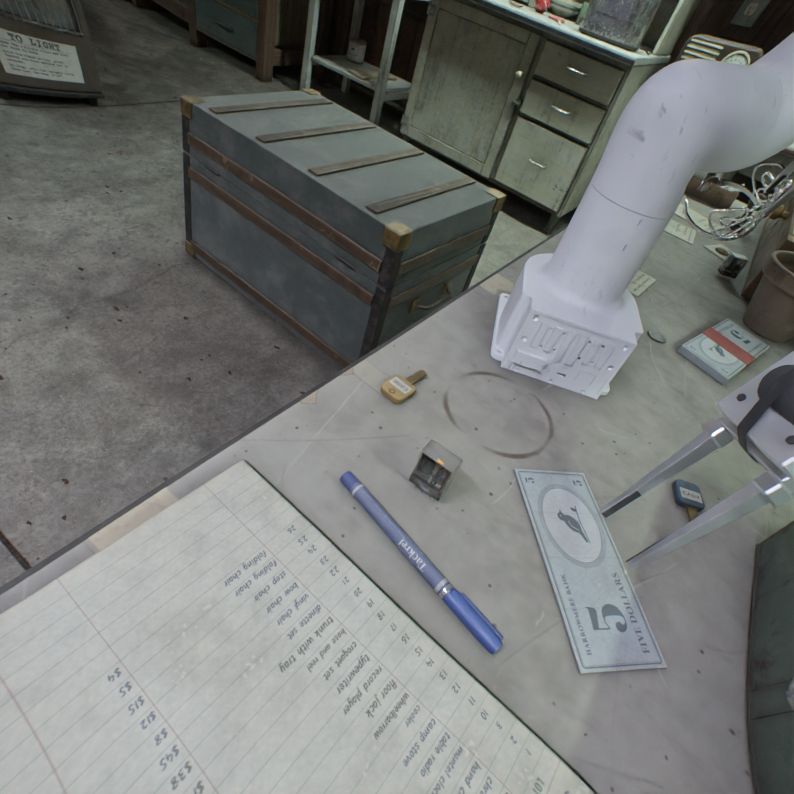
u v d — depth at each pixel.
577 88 2.258
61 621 0.258
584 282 0.489
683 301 0.749
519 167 2.570
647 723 0.309
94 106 2.433
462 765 0.257
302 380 1.481
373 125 1.634
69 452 1.142
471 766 0.257
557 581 0.361
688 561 0.406
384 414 0.437
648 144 0.405
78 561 0.294
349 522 0.355
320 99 1.690
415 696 0.274
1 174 1.836
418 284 1.392
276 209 1.391
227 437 1.276
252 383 1.425
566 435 0.476
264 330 1.594
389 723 0.262
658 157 0.406
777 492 0.303
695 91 0.380
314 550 0.319
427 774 0.250
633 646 0.340
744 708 0.333
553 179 2.500
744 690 0.341
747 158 0.446
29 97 2.306
